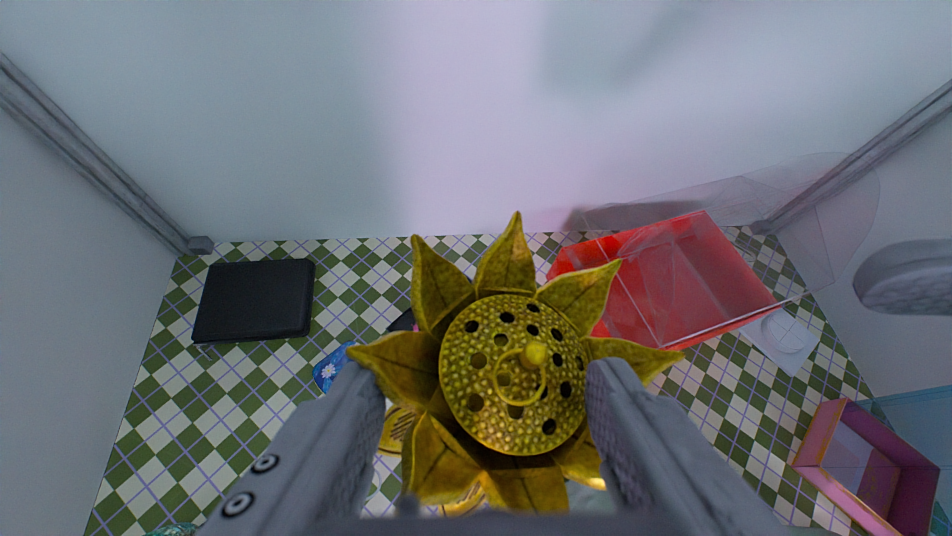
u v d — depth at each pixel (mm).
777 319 479
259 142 341
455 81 309
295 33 263
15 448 267
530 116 349
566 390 147
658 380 439
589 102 343
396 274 471
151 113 304
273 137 338
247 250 466
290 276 426
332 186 402
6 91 257
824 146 434
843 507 383
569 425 127
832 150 442
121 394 360
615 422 91
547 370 126
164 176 364
